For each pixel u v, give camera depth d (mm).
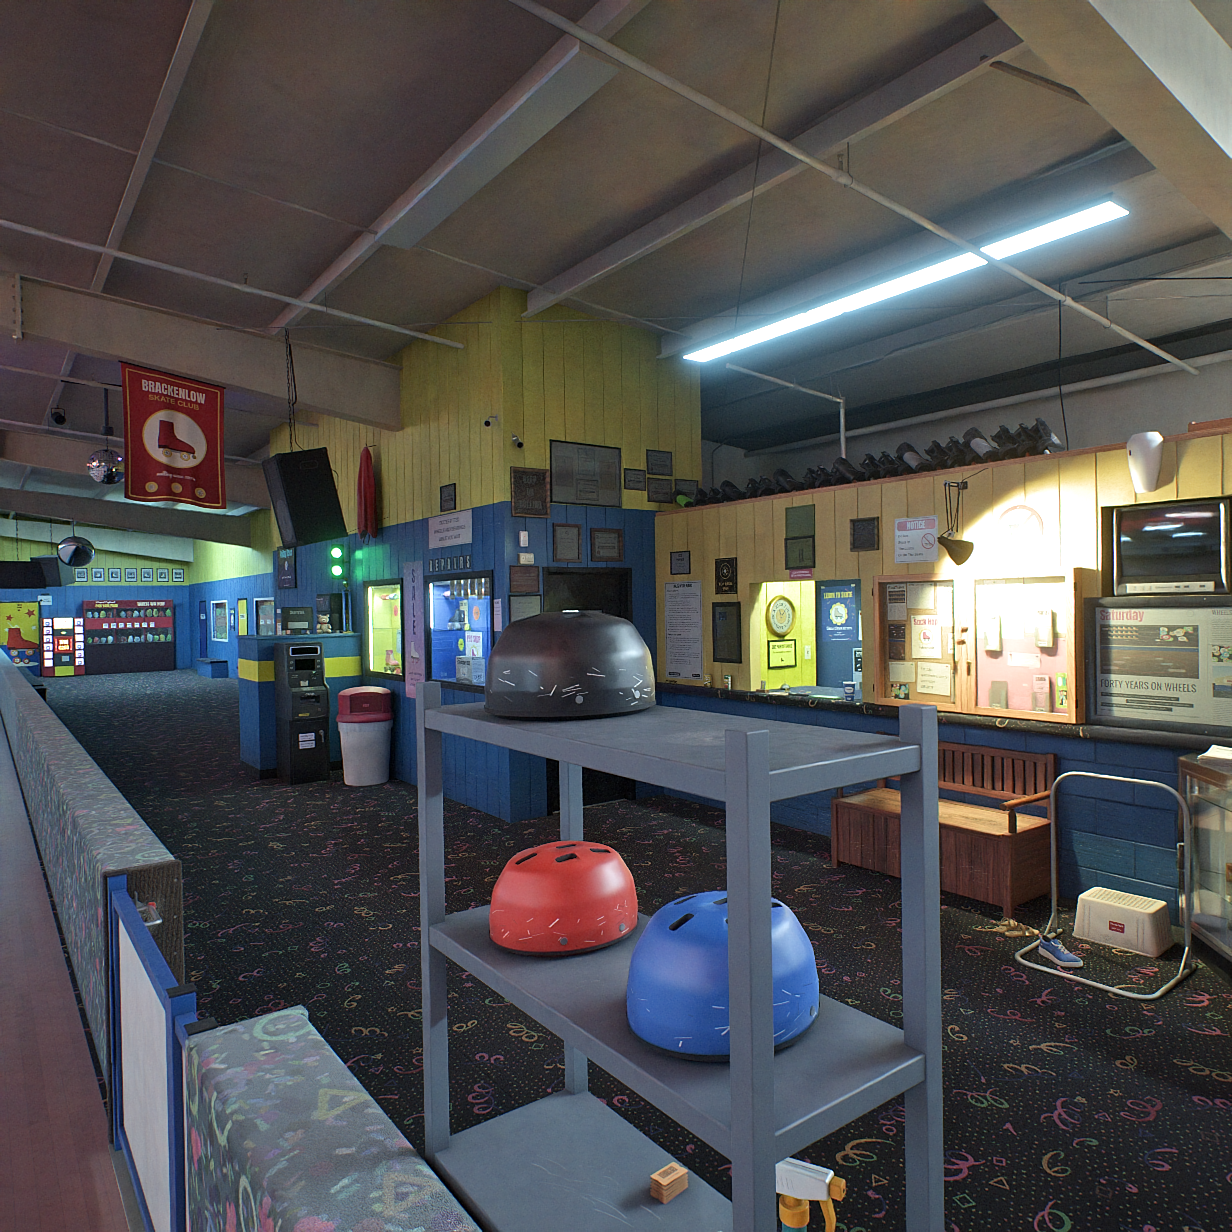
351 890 5454
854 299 6362
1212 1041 3428
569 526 7411
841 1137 2858
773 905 1063
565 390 7409
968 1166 2701
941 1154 971
